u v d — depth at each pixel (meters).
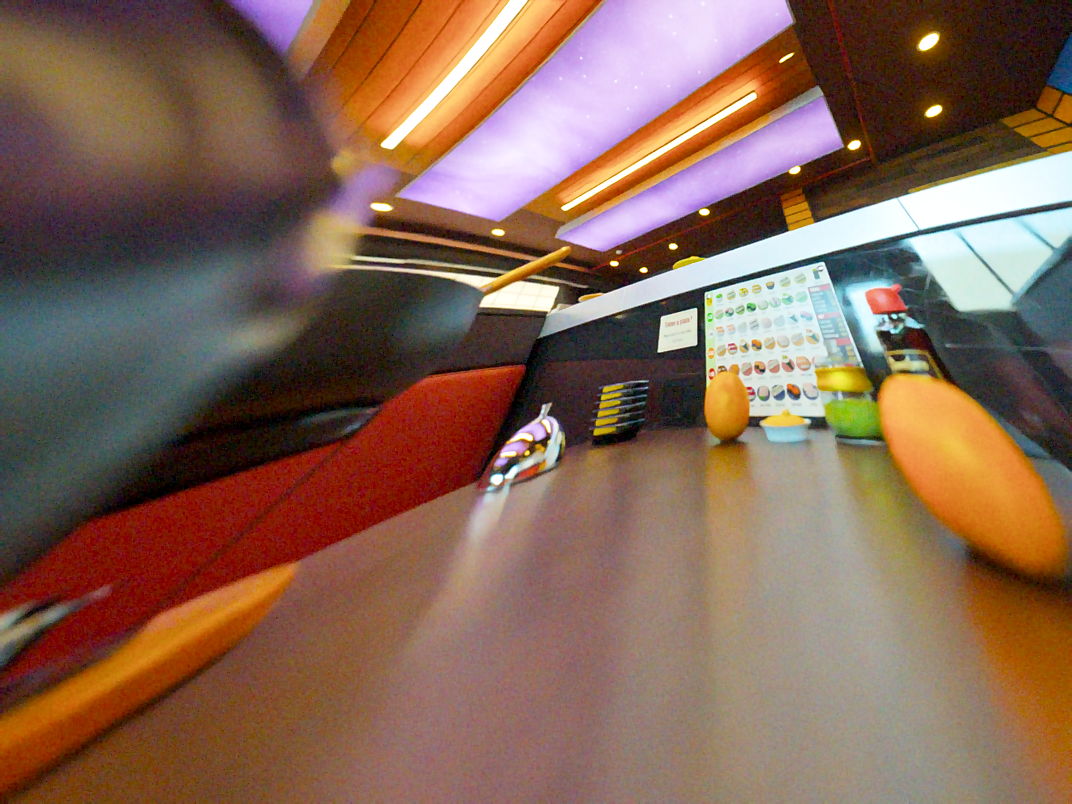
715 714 0.088
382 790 0.099
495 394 0.818
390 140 2.509
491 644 0.128
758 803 0.075
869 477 0.224
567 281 5.382
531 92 2.060
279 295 0.062
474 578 0.178
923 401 0.161
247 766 0.127
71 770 0.176
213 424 0.211
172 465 0.205
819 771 0.078
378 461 0.673
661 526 0.174
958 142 3.162
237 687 0.176
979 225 0.447
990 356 0.377
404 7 1.873
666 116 2.661
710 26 1.761
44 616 0.211
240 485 0.595
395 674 0.135
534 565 0.169
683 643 0.105
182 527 0.568
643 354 0.686
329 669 0.156
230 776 0.127
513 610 0.141
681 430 0.511
